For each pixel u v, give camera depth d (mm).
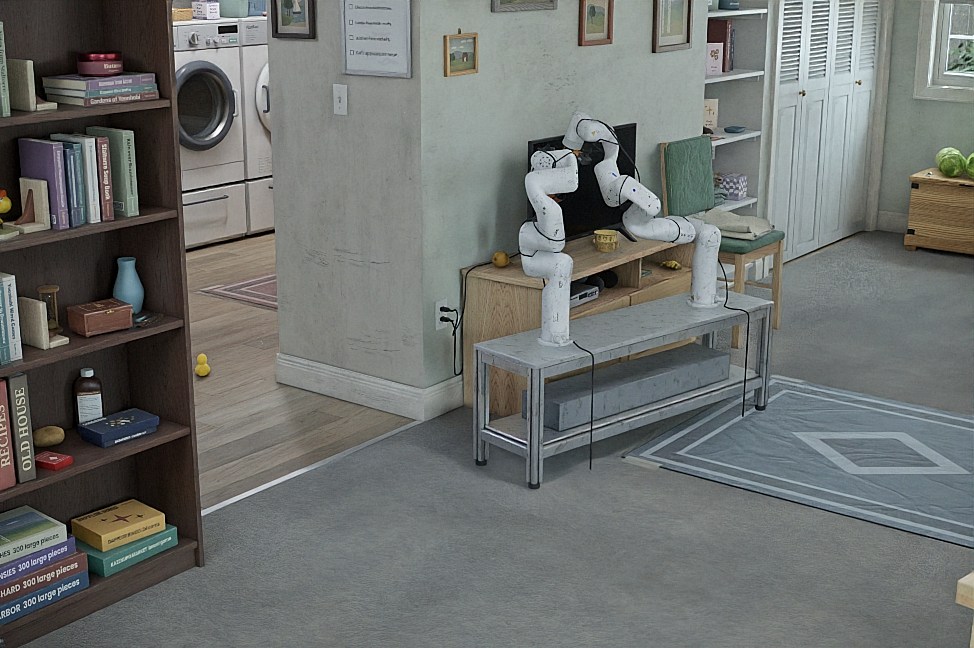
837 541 4118
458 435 5004
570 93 5592
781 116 7341
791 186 7602
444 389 5217
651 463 4723
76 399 3741
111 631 3556
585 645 3502
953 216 7862
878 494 4458
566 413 4604
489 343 4602
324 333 5391
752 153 7169
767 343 5187
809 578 3876
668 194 6139
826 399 5397
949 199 7855
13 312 3319
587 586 3827
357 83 4993
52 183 3354
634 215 4899
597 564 3964
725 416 5198
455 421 5150
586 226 5458
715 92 7222
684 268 5868
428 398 5143
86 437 3684
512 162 5344
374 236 5110
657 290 5601
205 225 8003
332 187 5187
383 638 3533
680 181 6173
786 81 7343
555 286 4526
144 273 3781
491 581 3855
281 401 5366
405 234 5012
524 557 4008
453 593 3782
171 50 3519
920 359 5945
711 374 5095
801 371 5771
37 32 3491
